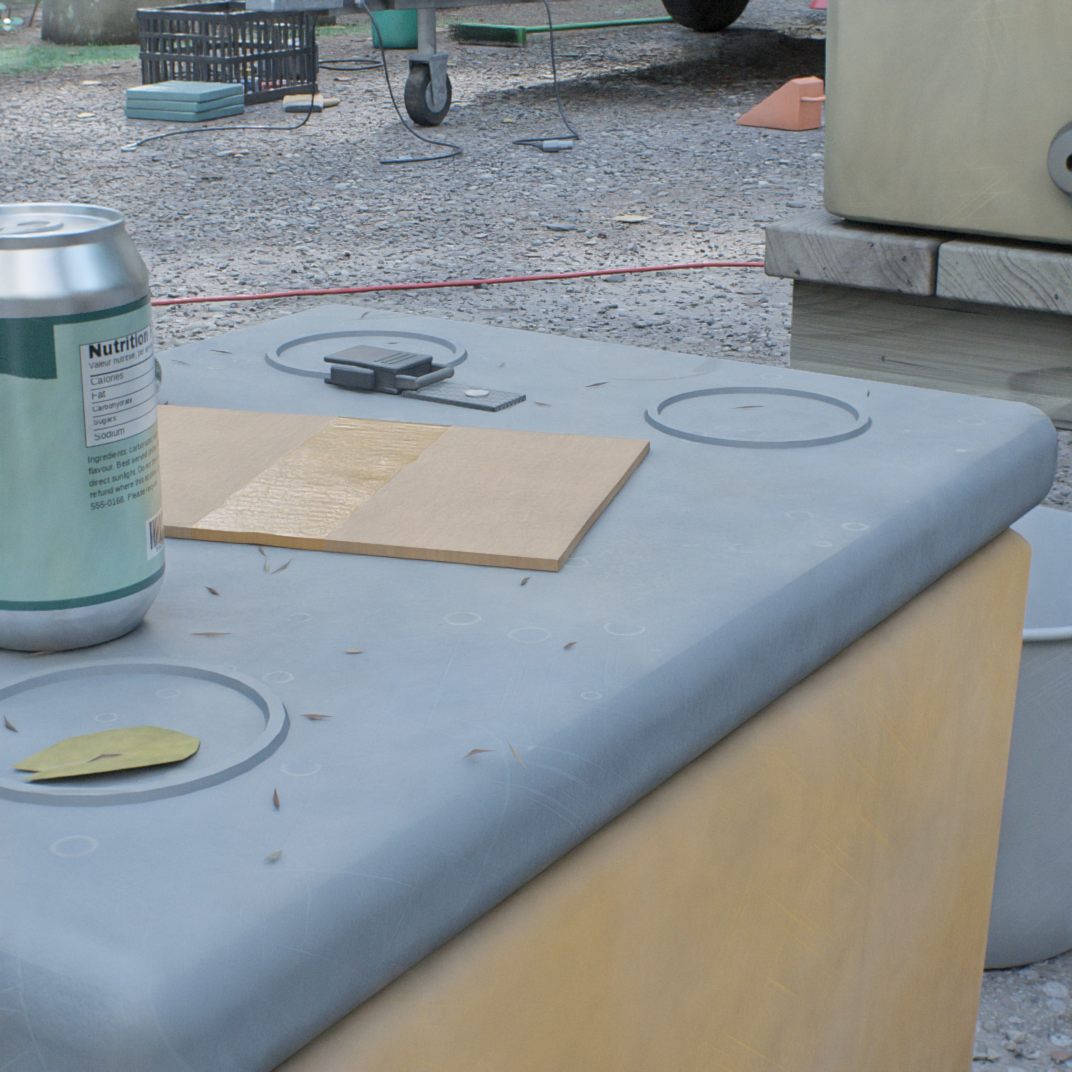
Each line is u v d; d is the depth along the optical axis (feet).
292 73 19.007
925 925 2.797
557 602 2.131
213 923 1.506
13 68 21.203
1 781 1.700
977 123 4.516
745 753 2.210
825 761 2.364
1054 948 4.221
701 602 2.137
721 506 2.442
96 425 1.918
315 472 2.510
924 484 2.559
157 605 2.119
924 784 2.677
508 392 2.912
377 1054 1.674
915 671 2.562
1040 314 4.611
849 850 2.488
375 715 1.854
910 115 4.598
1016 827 4.049
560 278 10.850
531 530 2.303
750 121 16.819
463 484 2.471
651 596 2.149
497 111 17.756
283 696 1.894
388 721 1.841
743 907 2.243
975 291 4.594
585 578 2.201
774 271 4.861
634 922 2.016
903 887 2.687
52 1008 1.450
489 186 13.929
